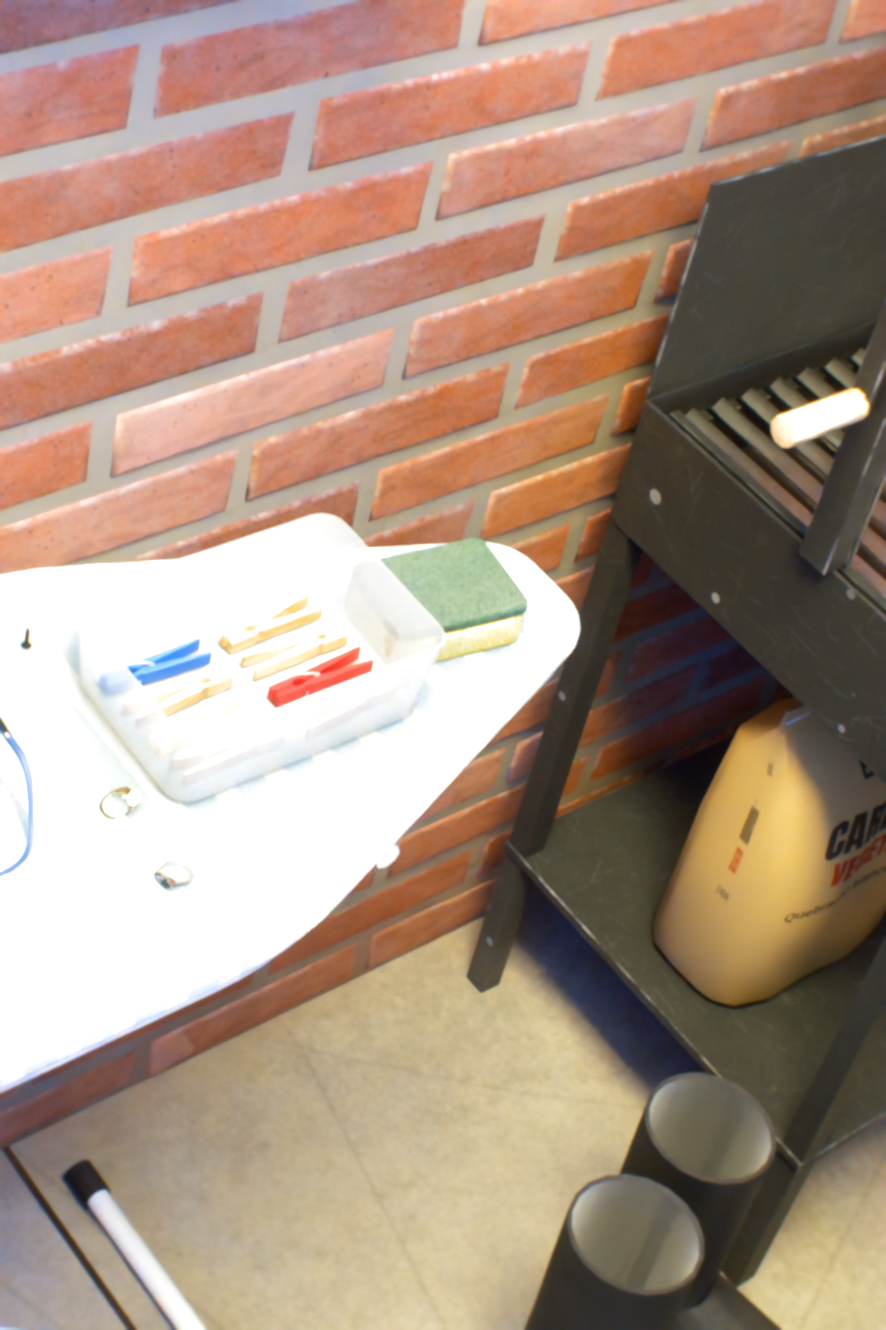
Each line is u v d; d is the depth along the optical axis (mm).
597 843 2360
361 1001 2436
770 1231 2219
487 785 2353
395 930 2433
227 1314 2155
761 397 2019
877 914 2306
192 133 1524
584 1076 2422
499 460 1990
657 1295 1888
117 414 1658
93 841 1391
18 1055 1276
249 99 1536
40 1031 1289
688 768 2459
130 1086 2308
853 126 1991
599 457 2083
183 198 1557
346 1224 2246
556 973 2511
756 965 2192
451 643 1543
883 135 1925
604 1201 1976
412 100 1629
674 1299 1906
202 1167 2261
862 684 1868
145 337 1618
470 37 1628
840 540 1824
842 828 2099
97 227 1527
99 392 1626
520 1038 2441
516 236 1804
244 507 1818
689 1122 2088
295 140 1588
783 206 1901
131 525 1743
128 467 1697
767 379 2063
